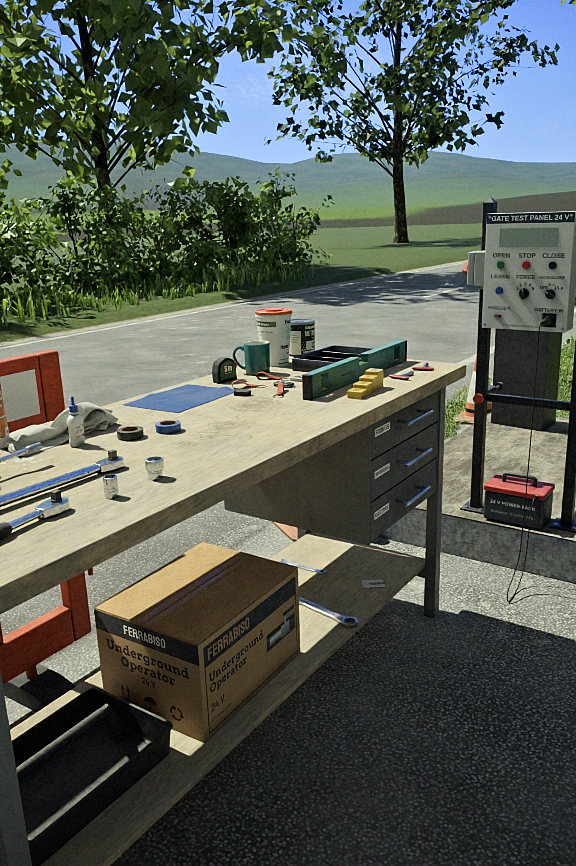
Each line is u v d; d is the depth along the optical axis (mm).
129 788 1555
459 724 2021
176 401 1965
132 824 1465
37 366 2031
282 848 1643
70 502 1284
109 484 1286
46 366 2055
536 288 2566
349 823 1704
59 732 1699
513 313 2632
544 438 3918
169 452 1542
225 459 1487
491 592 2710
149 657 1709
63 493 1328
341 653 2363
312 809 1748
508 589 2643
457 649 2365
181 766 1616
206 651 1640
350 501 2049
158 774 1594
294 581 1940
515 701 2108
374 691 2171
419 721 2037
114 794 1513
